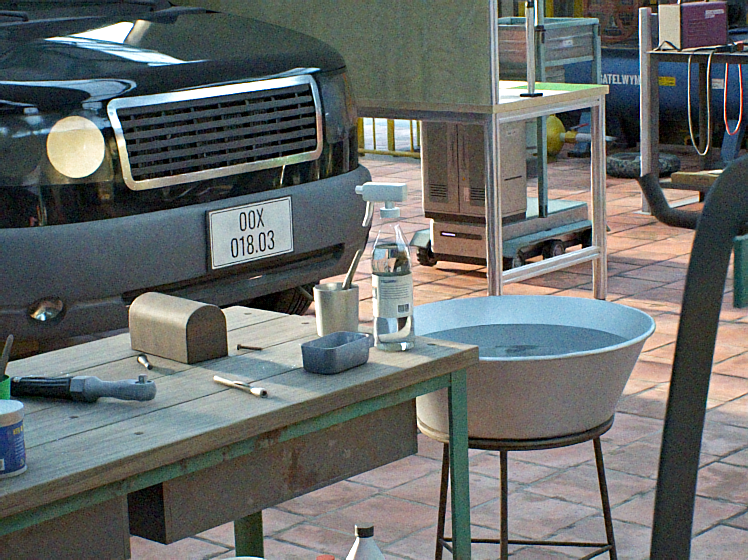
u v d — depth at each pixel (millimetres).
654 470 4799
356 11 6453
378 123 12955
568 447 5032
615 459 4907
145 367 3029
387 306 3049
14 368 3057
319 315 3189
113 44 5422
